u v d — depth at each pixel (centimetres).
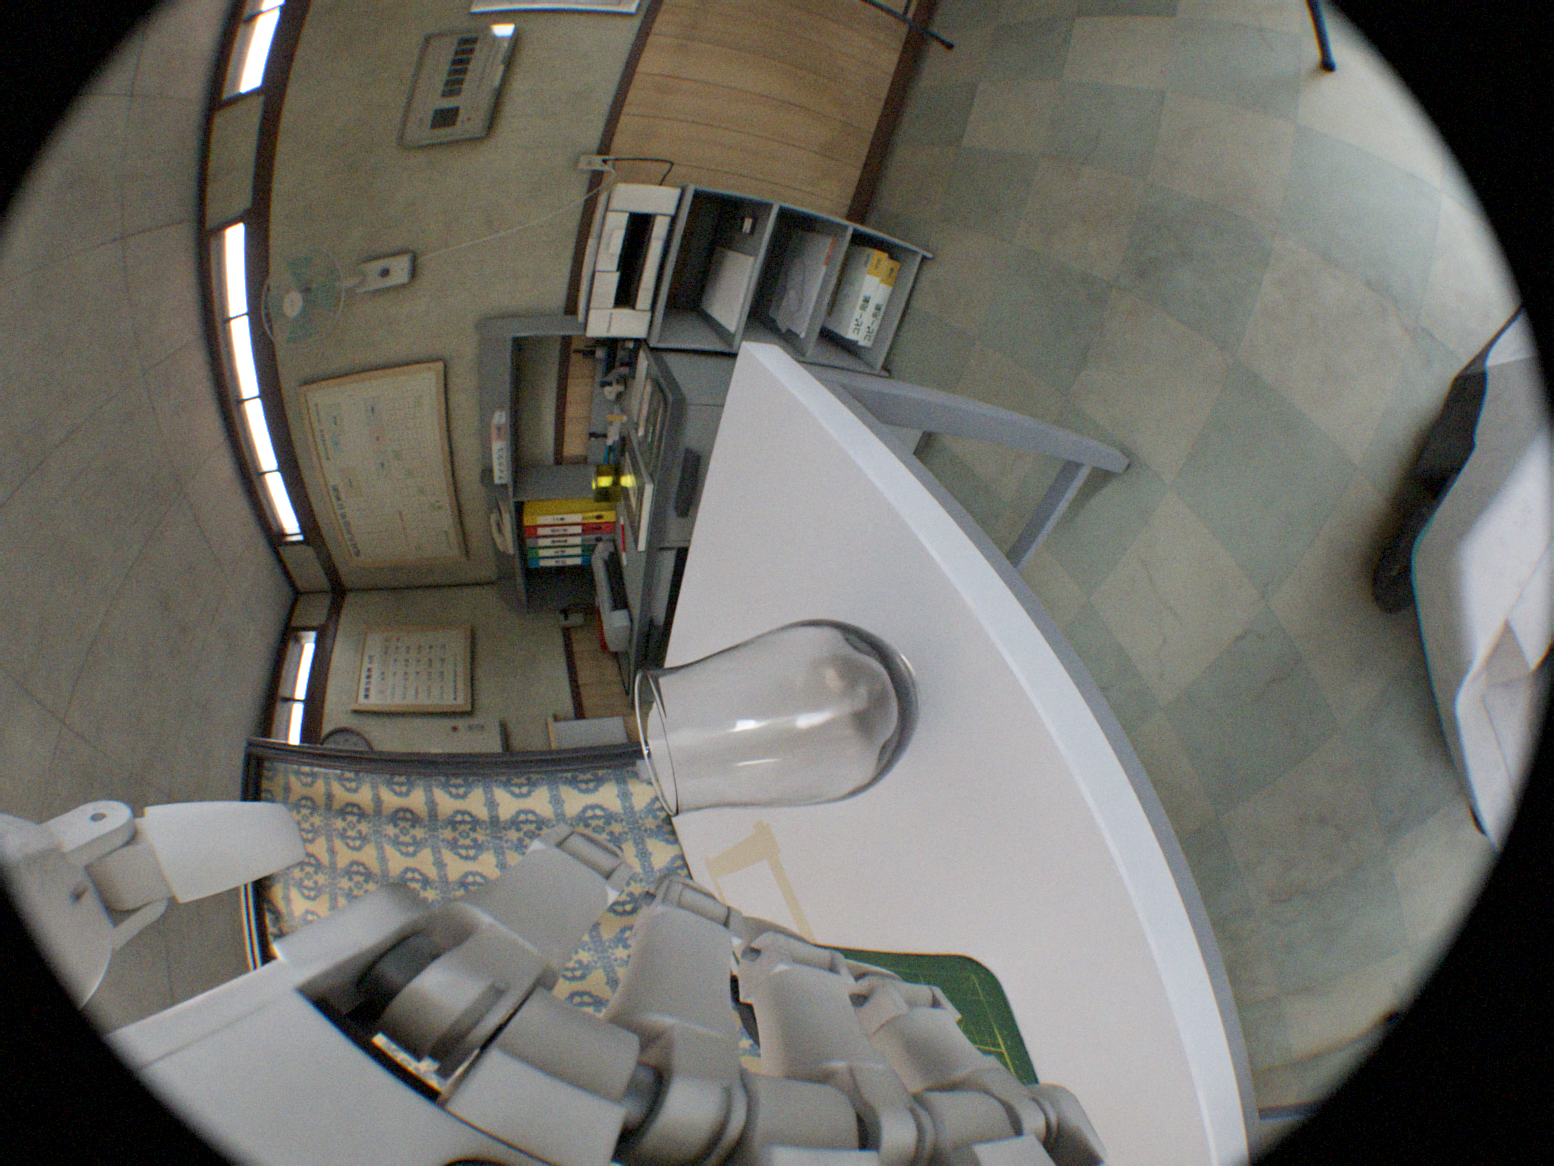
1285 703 27.2
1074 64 28.1
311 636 132.9
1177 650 52.5
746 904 41.0
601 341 120.6
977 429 42.6
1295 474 27.4
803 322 109.9
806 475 26.7
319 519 126.5
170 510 48.8
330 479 117.2
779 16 52.6
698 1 44.5
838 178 107.5
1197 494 48.3
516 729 141.4
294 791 46.9
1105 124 34.1
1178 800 44.2
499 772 68.8
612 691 164.9
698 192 81.5
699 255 118.3
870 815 21.5
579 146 79.5
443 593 174.3
